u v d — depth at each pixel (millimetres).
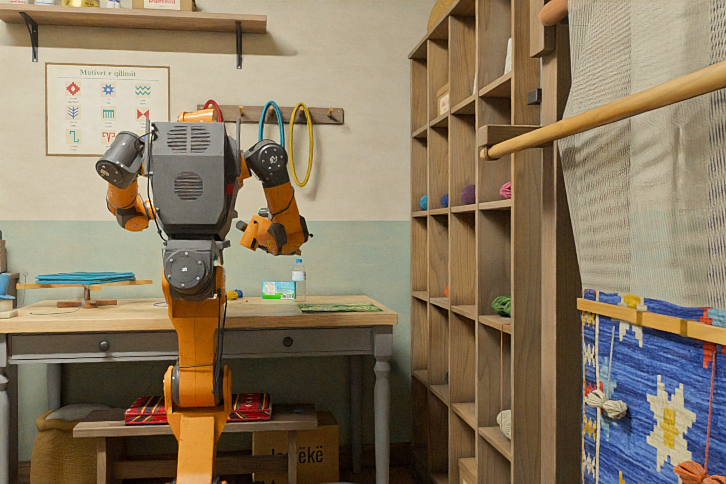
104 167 2072
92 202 3057
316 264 3211
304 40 3187
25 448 3030
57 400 2980
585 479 1379
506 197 2191
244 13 3145
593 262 1324
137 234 3088
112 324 2358
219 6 3128
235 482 3072
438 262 2900
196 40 3115
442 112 2781
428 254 2895
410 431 3291
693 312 1038
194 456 2119
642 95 970
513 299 1947
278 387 3192
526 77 1943
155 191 1979
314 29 3194
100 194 3061
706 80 833
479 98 2254
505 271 2276
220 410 2207
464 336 2590
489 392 2274
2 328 2305
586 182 1292
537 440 1963
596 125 1120
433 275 2898
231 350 2457
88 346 2384
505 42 2265
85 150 3046
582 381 1390
